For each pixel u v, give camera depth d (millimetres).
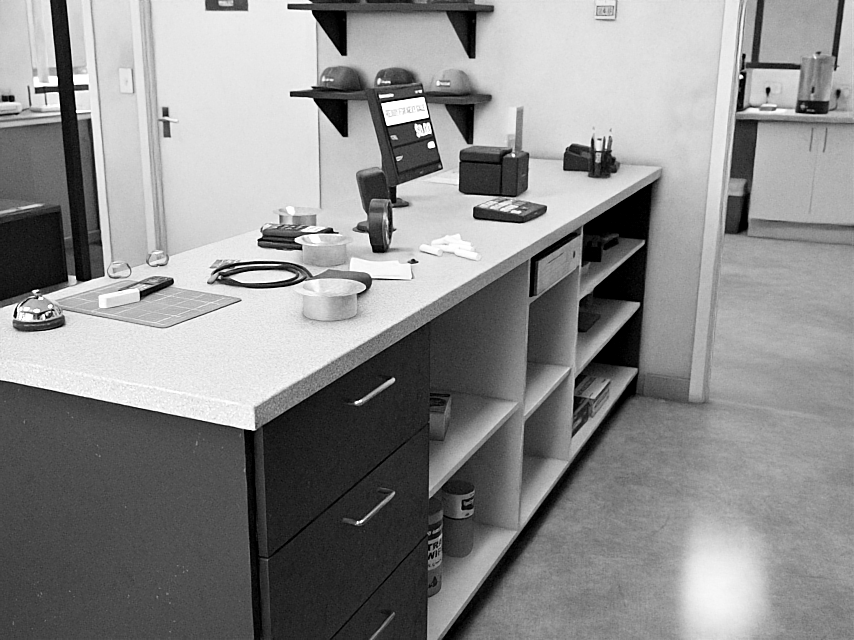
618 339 4030
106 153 4917
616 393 3745
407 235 2459
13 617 1695
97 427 1492
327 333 1655
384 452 1779
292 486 1485
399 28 4106
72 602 1621
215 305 1805
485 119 4053
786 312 5305
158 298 1848
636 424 3756
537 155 4002
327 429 1566
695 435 3660
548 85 3909
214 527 1446
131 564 1539
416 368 1866
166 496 1470
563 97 3896
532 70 3920
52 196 6457
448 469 2190
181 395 1380
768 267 6333
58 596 1631
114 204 4980
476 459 2699
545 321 3051
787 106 7451
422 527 1997
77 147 3416
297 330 1669
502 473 2677
